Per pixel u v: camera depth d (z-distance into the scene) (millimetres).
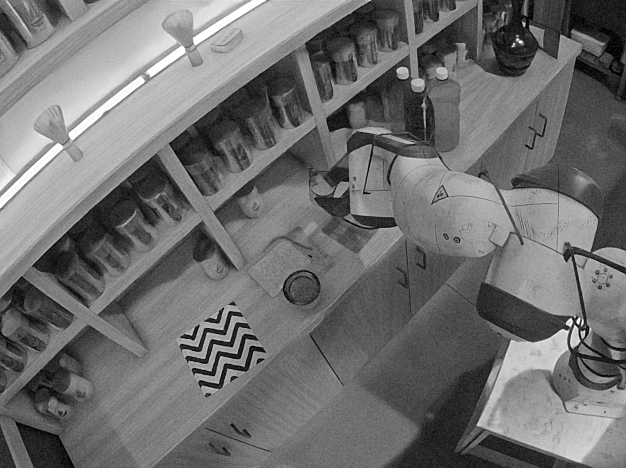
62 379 1010
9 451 790
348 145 825
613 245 1718
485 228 494
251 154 1038
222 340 1102
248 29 869
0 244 699
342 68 1058
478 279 1796
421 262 1424
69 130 809
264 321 1108
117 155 740
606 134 2033
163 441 985
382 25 1073
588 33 2131
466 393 1563
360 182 811
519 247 471
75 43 545
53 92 739
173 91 804
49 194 734
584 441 815
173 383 1064
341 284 1119
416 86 1027
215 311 1151
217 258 1138
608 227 1768
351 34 1055
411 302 1590
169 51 870
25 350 879
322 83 1032
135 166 743
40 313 814
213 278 1195
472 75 1424
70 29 551
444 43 1435
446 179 540
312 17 843
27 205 735
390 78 1328
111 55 784
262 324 1105
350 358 1481
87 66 761
